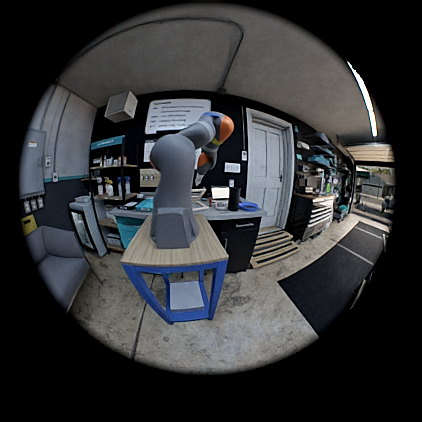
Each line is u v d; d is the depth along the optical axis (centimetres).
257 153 153.0
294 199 149.9
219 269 30.9
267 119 130.6
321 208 116.6
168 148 31.0
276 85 77.0
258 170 157.5
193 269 28.5
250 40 26.4
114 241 103.2
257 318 38.6
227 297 67.5
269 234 154.9
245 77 78.4
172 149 31.0
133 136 112.8
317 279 51.8
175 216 31.6
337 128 93.0
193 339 24.1
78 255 37.7
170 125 116.6
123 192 89.7
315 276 57.4
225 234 84.6
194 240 39.9
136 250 28.7
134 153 117.0
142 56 38.7
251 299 60.9
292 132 136.8
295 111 116.0
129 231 74.5
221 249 34.5
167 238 32.0
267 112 128.6
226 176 136.5
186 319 37.9
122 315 27.9
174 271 26.9
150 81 80.1
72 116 47.7
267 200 166.6
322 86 39.2
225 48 40.9
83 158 91.7
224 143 129.6
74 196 77.9
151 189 127.3
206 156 86.5
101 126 99.6
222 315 47.7
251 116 132.1
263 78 72.5
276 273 87.1
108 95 75.3
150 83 83.8
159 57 46.6
